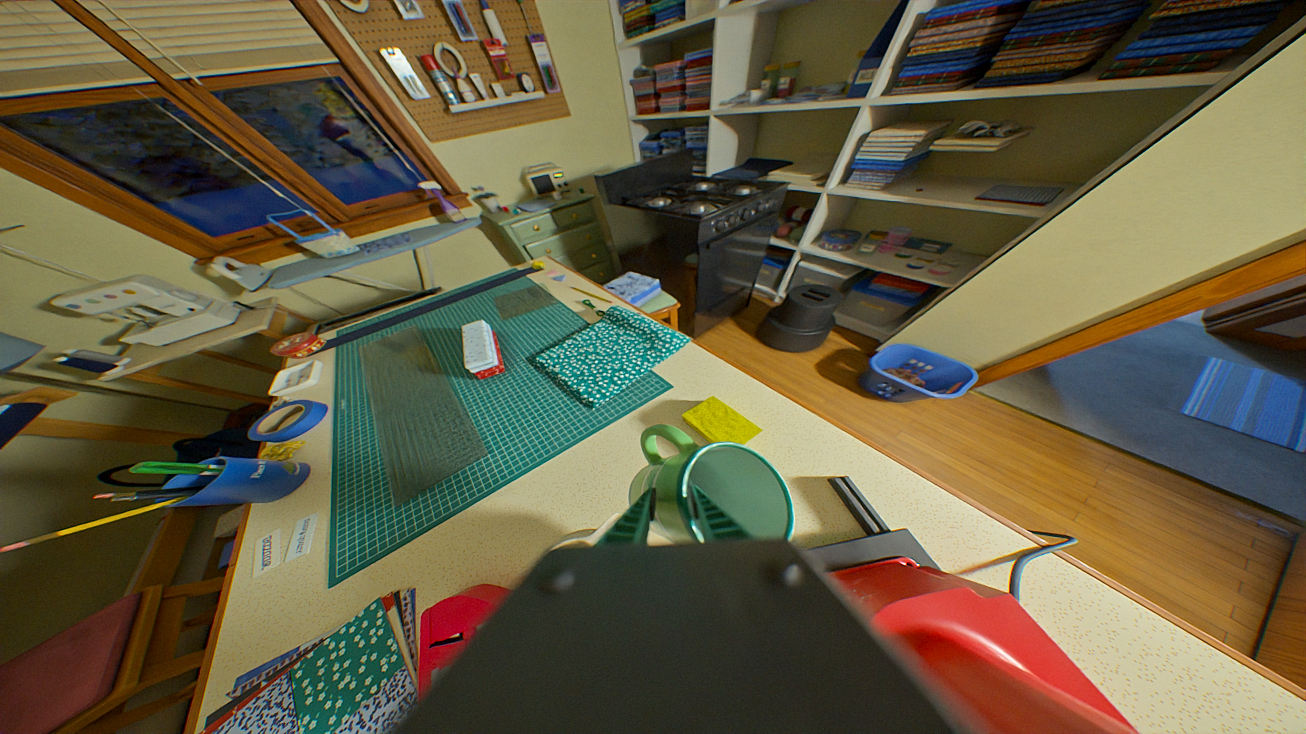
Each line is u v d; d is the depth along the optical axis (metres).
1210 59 0.546
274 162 1.100
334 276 1.469
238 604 0.309
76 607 0.886
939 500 0.296
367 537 0.340
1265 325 1.180
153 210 1.061
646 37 1.255
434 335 0.642
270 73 0.985
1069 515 0.891
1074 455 1.009
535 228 1.542
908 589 0.195
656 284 1.062
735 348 1.610
